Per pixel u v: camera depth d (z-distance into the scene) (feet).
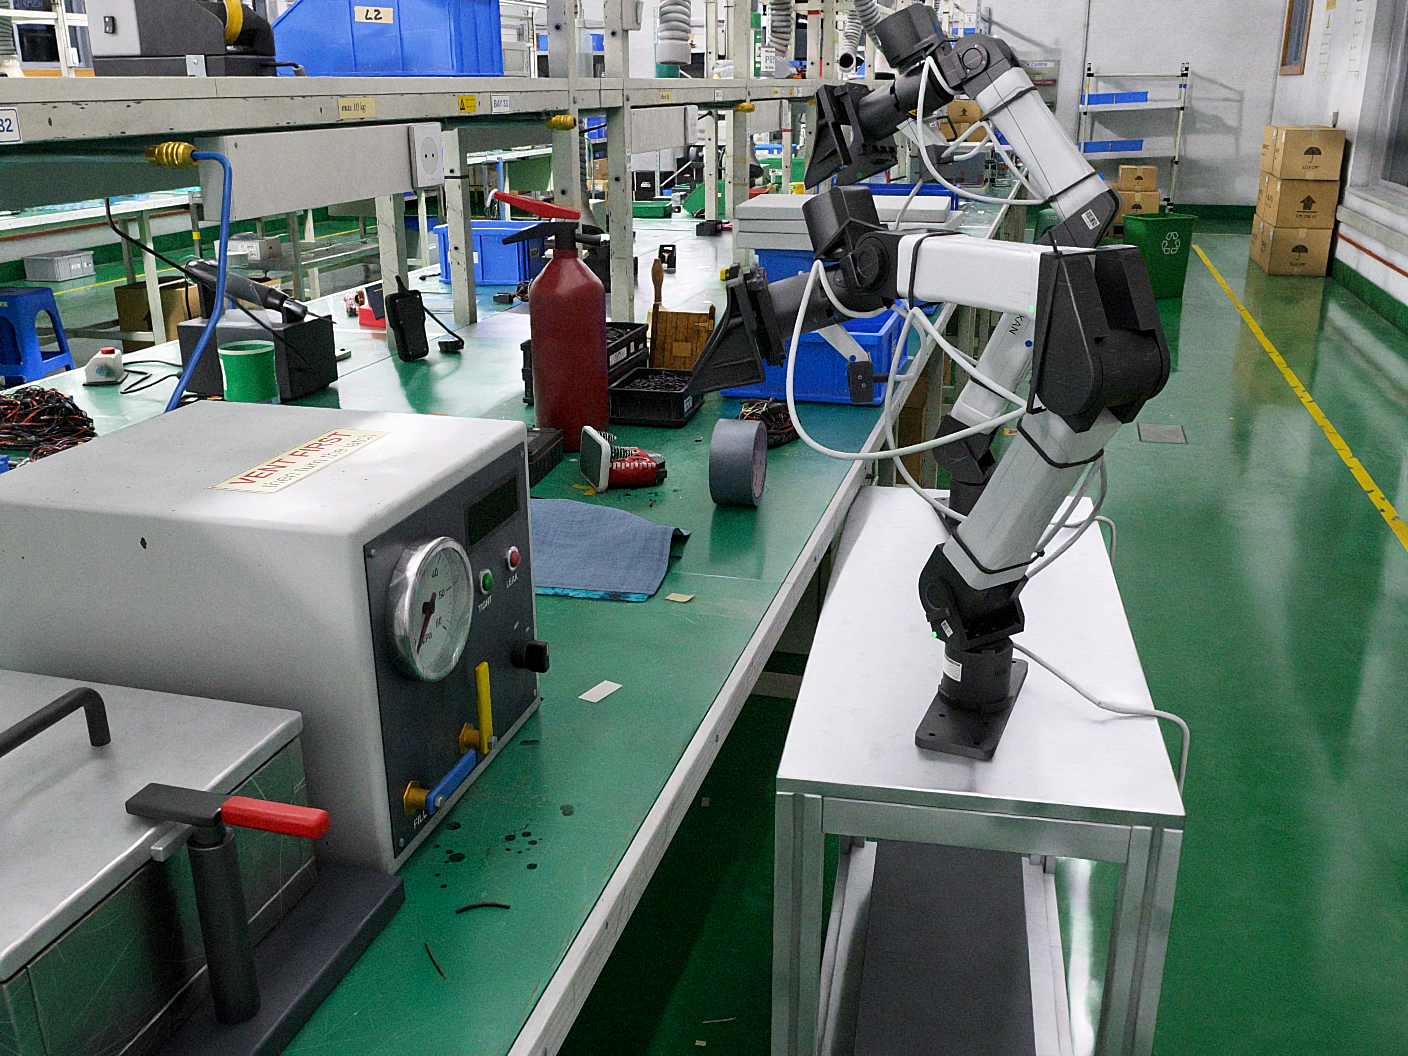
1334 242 29.305
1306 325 23.415
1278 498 13.722
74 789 2.254
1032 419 3.406
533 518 4.792
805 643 6.582
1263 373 19.584
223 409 3.413
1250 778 8.219
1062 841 3.468
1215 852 7.432
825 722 3.861
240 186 4.570
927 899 5.660
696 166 18.166
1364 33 27.938
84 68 31.602
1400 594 11.139
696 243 13.780
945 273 3.606
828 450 3.647
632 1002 6.254
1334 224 29.466
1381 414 17.151
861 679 4.138
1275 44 39.410
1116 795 3.454
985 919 5.521
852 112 5.157
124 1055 2.108
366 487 2.742
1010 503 3.556
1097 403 3.204
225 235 4.045
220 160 4.066
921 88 4.882
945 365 17.700
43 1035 1.925
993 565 3.661
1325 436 16.102
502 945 2.565
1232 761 8.426
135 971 2.118
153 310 20.106
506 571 3.223
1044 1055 5.201
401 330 7.916
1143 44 40.417
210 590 2.622
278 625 2.603
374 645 2.603
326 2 6.419
